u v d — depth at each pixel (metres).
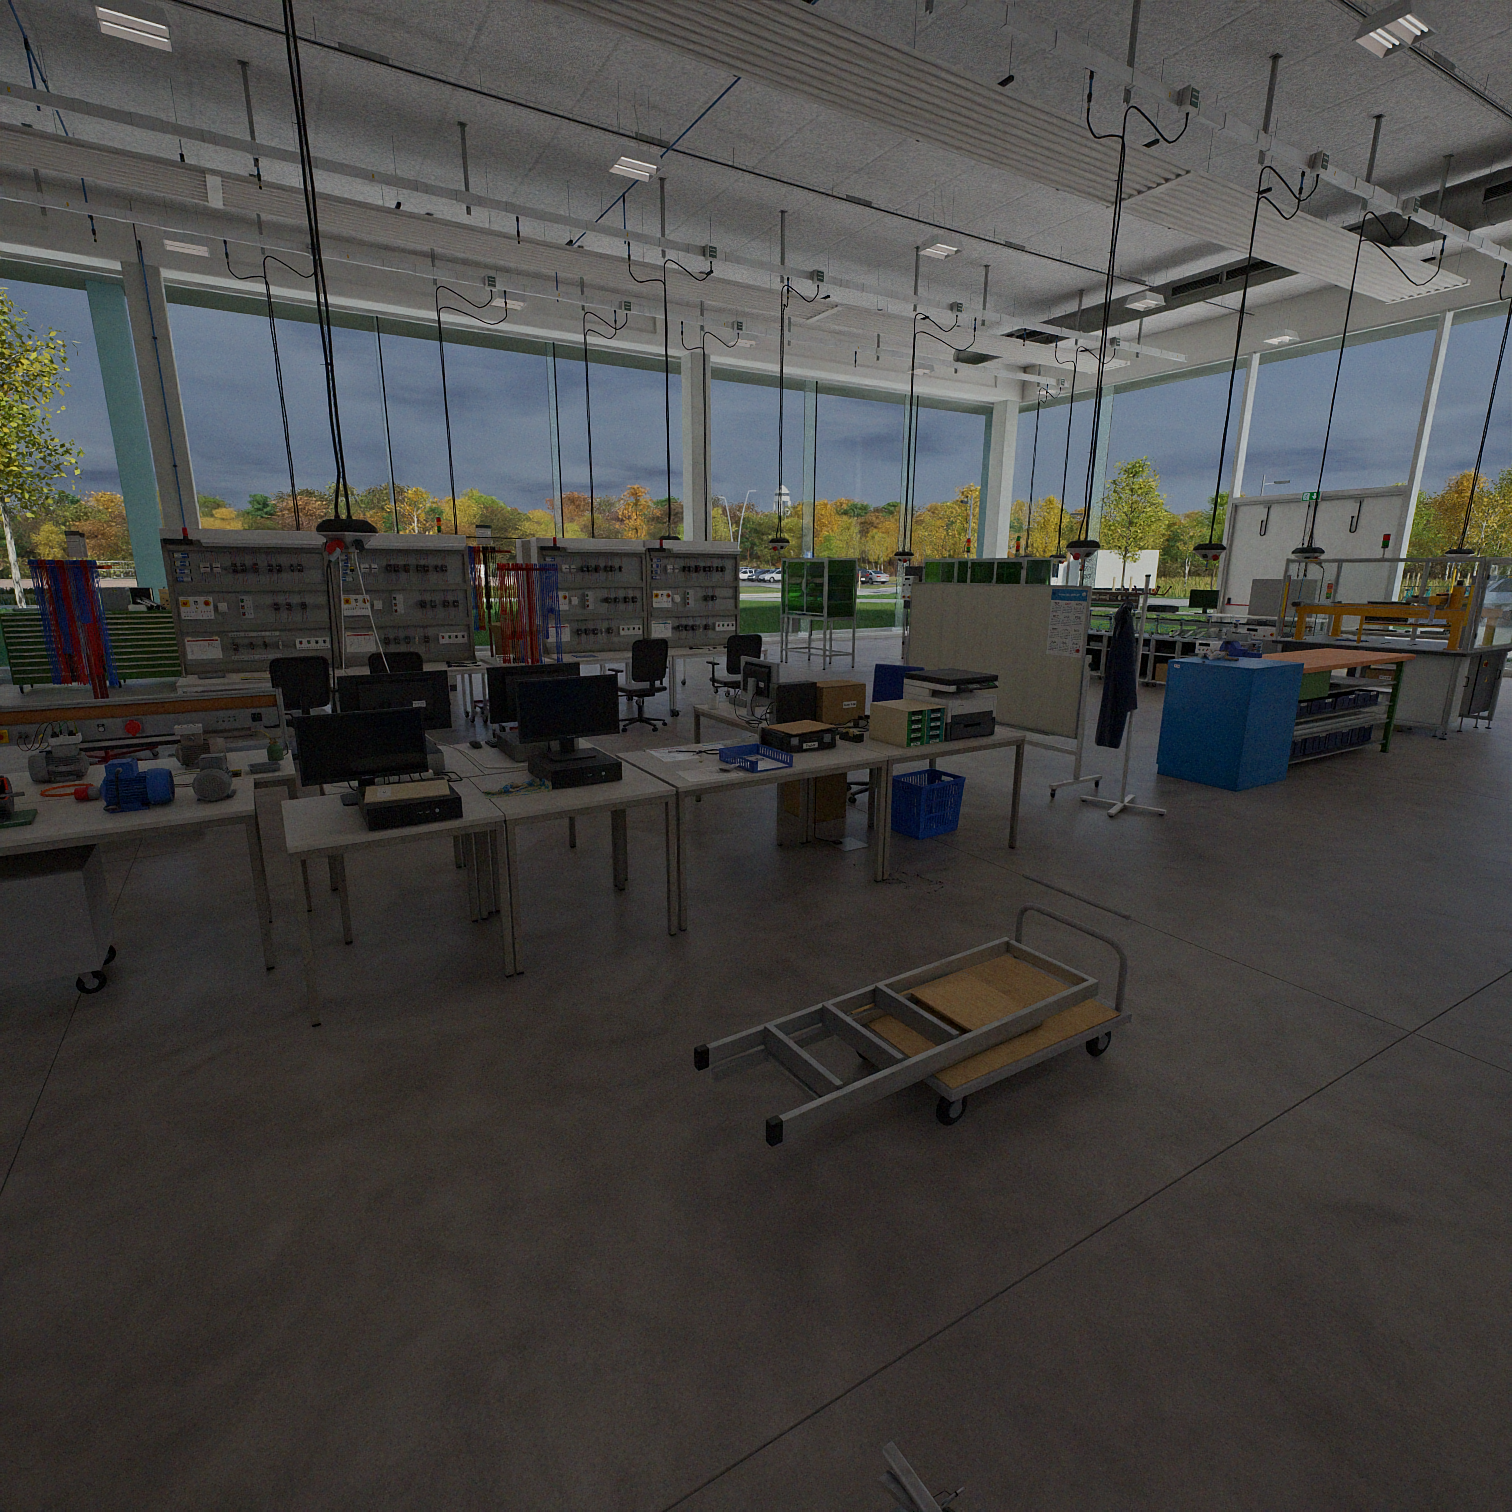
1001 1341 1.899
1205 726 6.673
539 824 5.652
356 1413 1.740
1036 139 8.081
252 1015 3.257
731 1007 3.315
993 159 8.512
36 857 3.424
